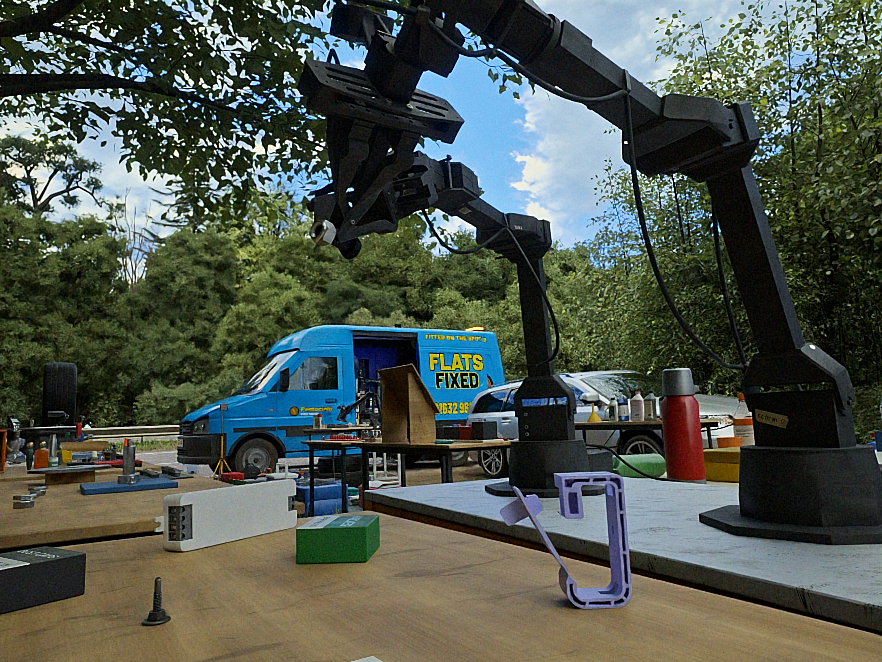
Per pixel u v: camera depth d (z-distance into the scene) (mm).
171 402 32859
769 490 675
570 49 553
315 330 11124
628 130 588
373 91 556
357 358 12626
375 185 619
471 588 498
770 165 10610
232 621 438
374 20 590
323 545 606
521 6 523
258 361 39830
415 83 562
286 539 740
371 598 480
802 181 10308
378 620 427
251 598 494
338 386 11128
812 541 611
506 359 49397
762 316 709
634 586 489
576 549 671
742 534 653
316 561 605
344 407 9531
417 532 752
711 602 443
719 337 11119
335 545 606
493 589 493
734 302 10914
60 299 35443
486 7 517
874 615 419
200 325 40466
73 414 6093
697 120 606
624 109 588
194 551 692
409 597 479
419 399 3628
